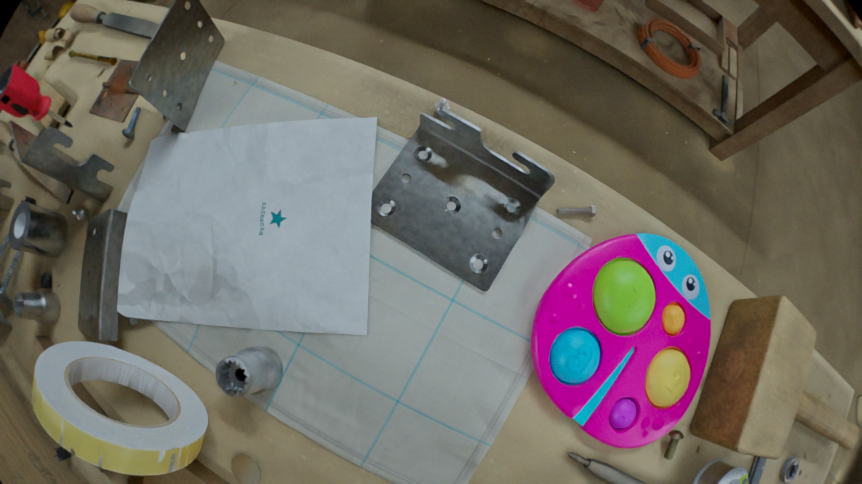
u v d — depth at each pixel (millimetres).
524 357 228
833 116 1381
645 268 230
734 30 1135
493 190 241
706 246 1156
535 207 240
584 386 215
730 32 1128
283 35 1222
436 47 1228
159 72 189
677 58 1097
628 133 1209
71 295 218
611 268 224
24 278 216
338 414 217
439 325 229
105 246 194
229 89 250
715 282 243
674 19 1107
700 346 223
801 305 1144
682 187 1188
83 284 212
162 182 232
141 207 219
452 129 228
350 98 252
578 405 213
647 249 234
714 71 1105
